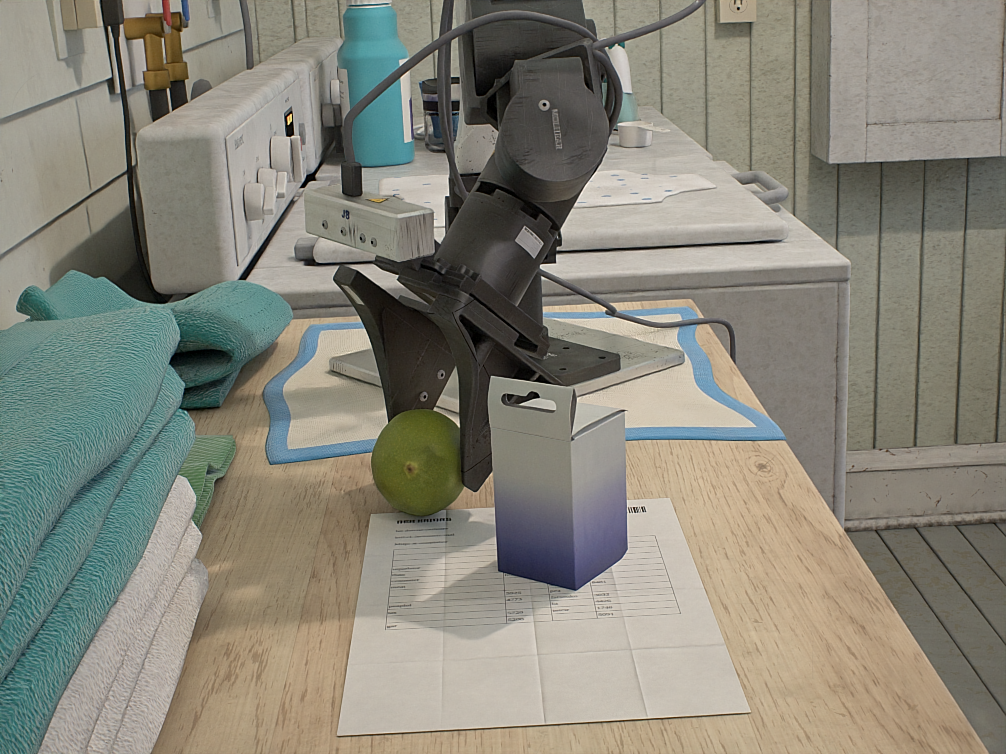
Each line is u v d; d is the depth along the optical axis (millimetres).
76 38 1490
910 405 3000
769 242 1489
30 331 670
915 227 2891
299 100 1952
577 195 841
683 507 843
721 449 935
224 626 720
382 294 845
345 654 686
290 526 843
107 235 1599
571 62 764
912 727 598
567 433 715
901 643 669
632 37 809
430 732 613
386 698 642
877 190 2867
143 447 616
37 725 428
